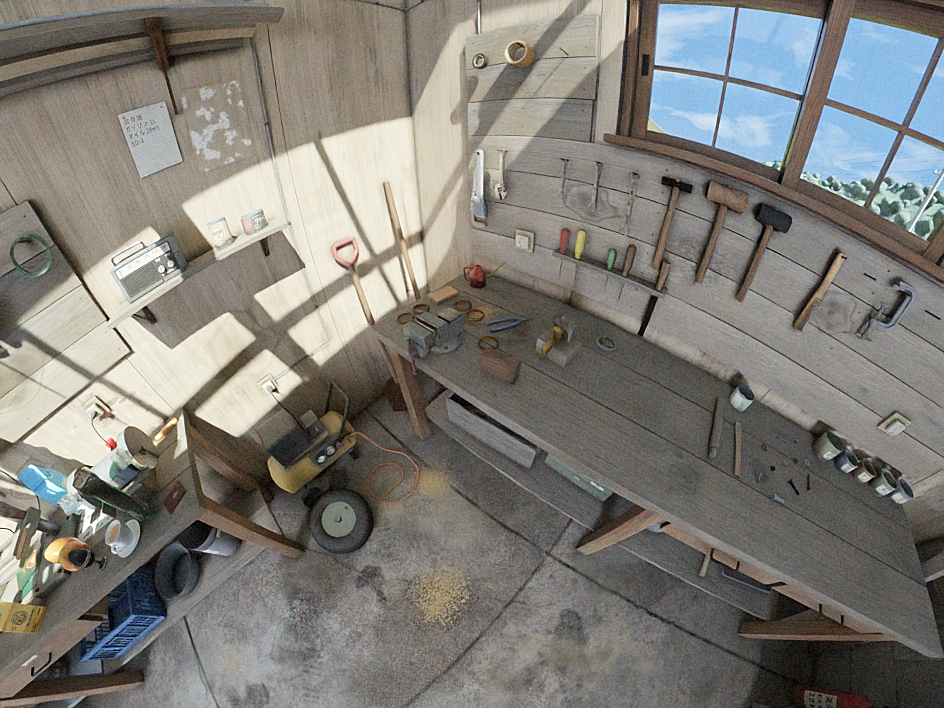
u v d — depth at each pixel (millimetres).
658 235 716
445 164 1111
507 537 1159
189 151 460
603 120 619
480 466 1458
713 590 670
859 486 346
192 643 501
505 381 830
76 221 260
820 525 329
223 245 638
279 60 495
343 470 1413
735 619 611
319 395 1401
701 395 745
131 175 347
